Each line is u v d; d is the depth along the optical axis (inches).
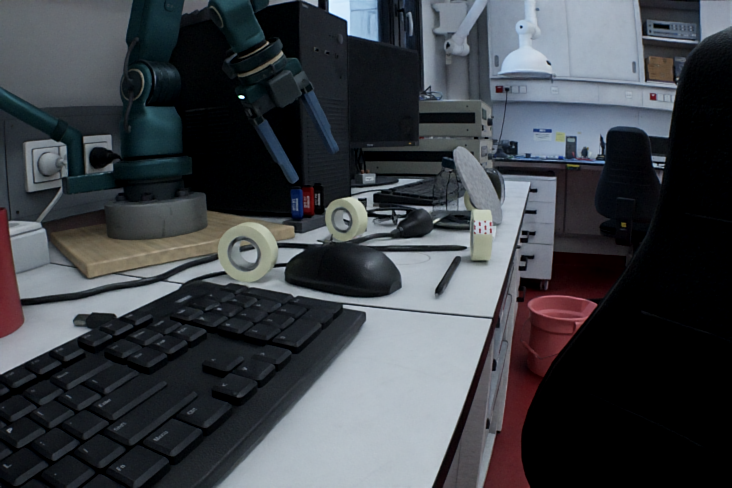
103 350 9.59
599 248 148.01
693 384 11.04
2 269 12.01
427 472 7.28
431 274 18.71
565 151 132.98
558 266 150.75
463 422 9.47
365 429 8.62
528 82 134.92
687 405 11.10
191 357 10.17
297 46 29.46
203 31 32.14
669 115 126.50
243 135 32.42
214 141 33.47
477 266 19.68
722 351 10.36
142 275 19.12
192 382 9.16
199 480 6.39
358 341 12.66
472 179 27.22
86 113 29.18
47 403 7.14
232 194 33.77
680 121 12.21
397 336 12.93
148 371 9.19
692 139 11.82
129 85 22.45
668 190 12.74
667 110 125.10
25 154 24.42
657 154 124.15
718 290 10.80
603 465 13.68
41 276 18.83
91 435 6.67
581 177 143.12
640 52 119.01
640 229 93.33
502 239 24.73
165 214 23.31
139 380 8.49
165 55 24.06
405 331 13.25
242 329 11.32
